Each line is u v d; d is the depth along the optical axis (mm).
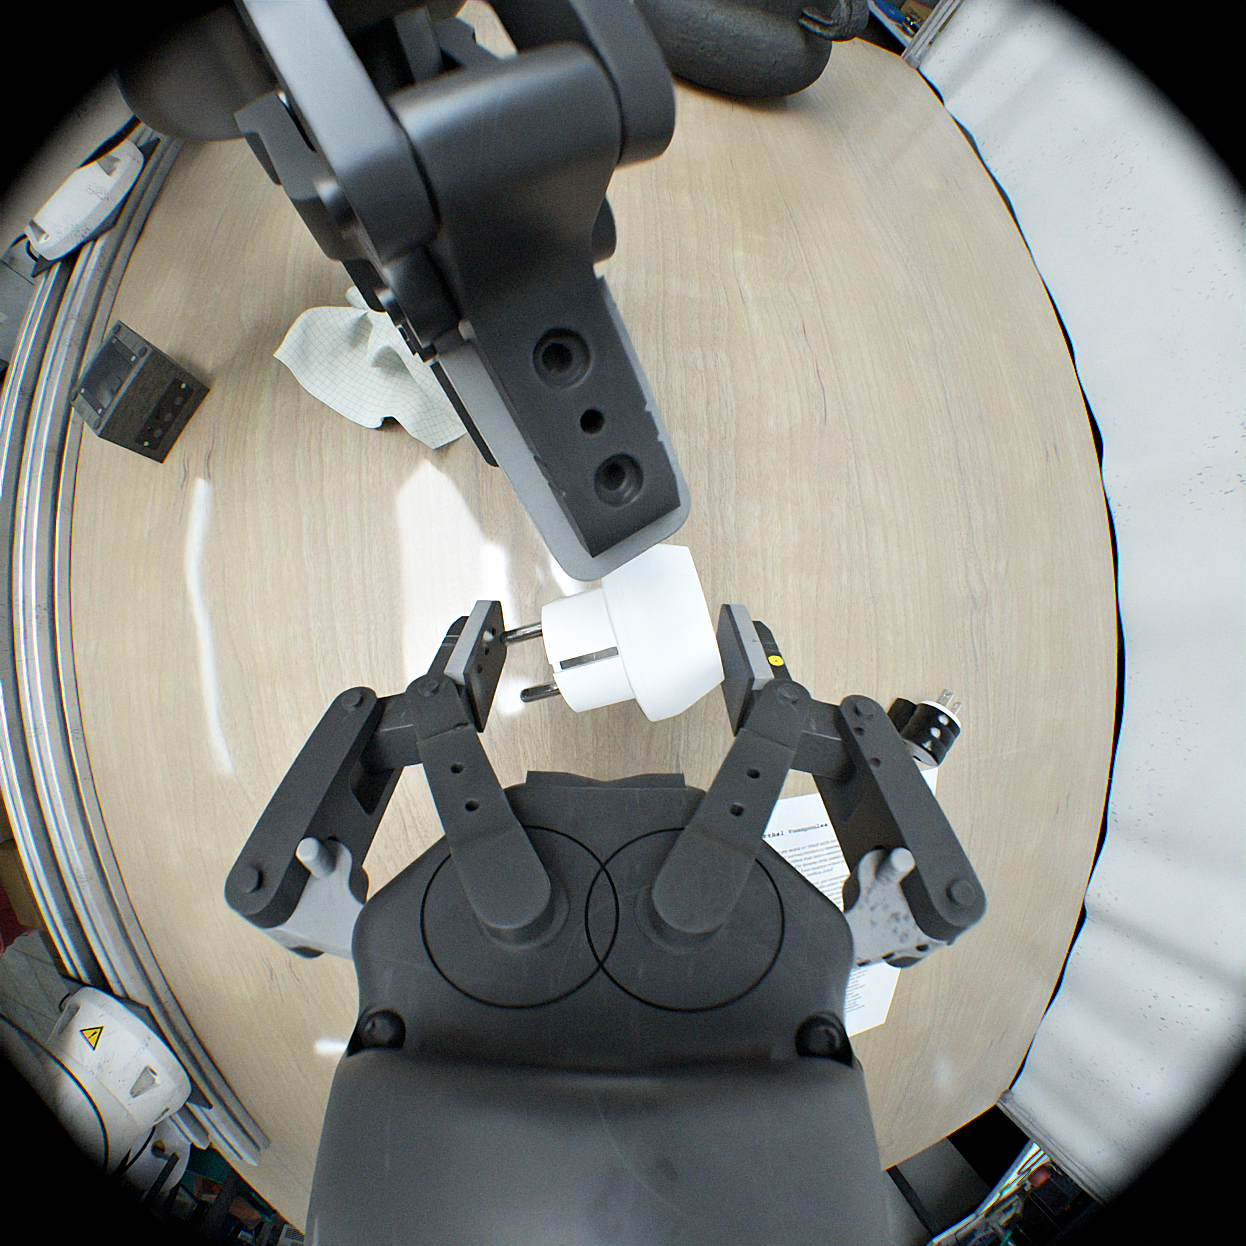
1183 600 288
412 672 268
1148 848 317
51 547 200
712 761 297
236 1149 189
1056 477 355
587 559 65
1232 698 233
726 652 135
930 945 61
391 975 52
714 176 297
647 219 288
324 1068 250
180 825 238
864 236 319
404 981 51
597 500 54
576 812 79
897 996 331
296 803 73
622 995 53
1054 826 361
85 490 220
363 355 257
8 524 180
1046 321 363
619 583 119
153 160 180
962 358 334
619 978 55
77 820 194
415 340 104
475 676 115
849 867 89
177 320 230
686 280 293
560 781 86
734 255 298
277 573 253
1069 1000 366
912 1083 346
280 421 251
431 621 270
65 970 566
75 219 138
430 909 61
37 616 183
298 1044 247
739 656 120
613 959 57
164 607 238
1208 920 201
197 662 243
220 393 242
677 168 292
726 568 297
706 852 64
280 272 245
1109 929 345
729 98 300
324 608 259
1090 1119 230
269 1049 242
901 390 320
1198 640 276
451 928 59
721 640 141
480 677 119
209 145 216
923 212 334
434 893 64
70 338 176
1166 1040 189
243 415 246
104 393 166
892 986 329
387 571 265
